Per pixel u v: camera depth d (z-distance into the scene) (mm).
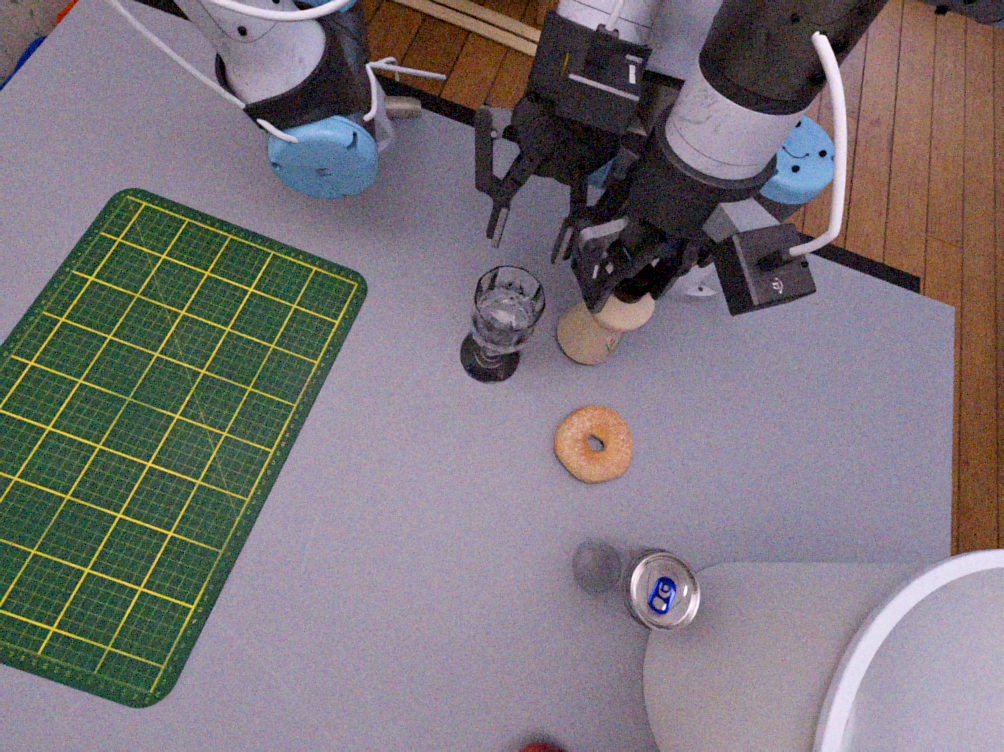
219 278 533
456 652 468
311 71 357
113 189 546
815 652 282
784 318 629
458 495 508
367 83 436
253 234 552
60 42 588
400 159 612
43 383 478
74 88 574
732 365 599
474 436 528
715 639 380
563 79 268
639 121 433
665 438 560
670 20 411
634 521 528
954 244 1801
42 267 511
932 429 615
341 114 393
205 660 437
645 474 544
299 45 346
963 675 410
